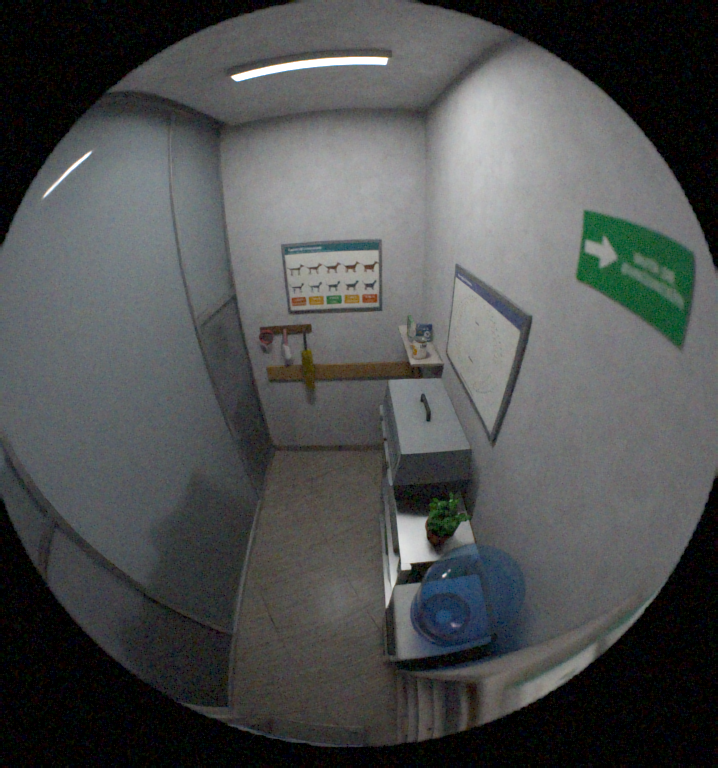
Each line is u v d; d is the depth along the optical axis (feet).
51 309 1.512
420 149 4.555
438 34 1.173
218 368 5.397
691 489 0.469
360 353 7.065
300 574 5.505
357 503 7.225
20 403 1.104
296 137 4.400
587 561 1.191
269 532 6.440
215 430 5.120
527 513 2.131
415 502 3.634
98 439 2.181
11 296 0.889
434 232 4.865
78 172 1.296
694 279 0.492
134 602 1.884
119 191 2.136
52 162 0.692
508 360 2.578
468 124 2.541
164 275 3.475
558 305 1.777
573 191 1.305
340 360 7.164
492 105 1.854
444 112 3.137
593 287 1.352
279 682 3.097
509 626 1.868
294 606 4.805
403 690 2.792
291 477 7.994
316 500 7.324
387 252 5.769
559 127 1.128
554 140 1.263
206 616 3.312
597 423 1.385
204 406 4.757
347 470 8.203
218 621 3.609
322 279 6.036
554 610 1.317
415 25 1.047
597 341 1.385
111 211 2.113
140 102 1.592
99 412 2.247
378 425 8.332
